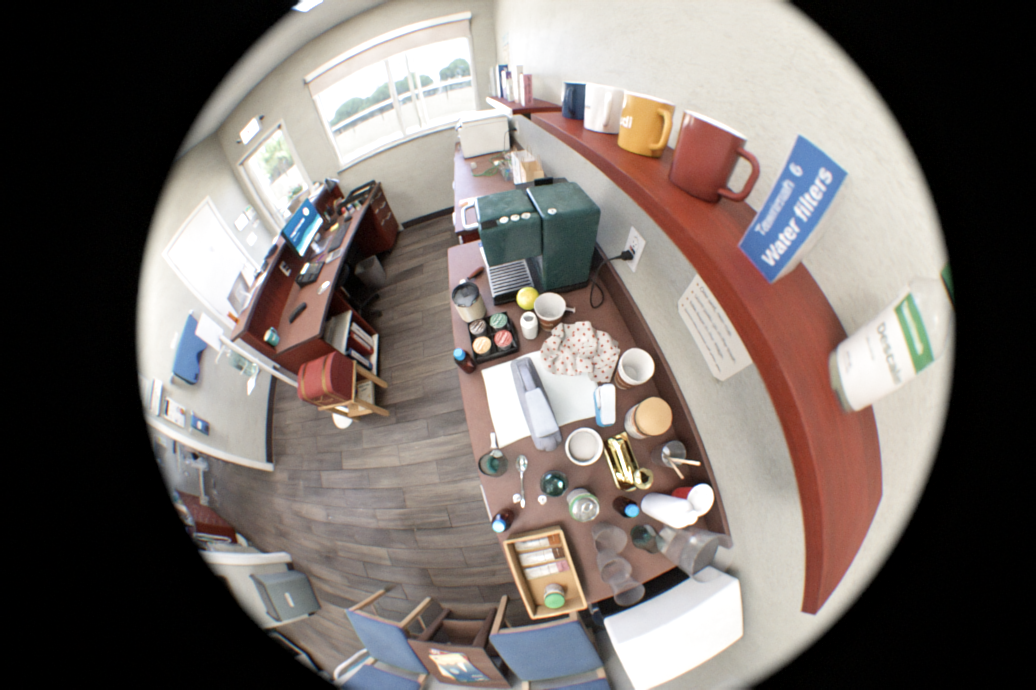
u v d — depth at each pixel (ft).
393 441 4.357
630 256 1.952
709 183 0.608
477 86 4.556
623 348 2.268
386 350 5.492
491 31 2.831
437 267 6.921
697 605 0.691
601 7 0.571
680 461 1.499
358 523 3.195
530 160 3.248
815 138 0.245
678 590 1.000
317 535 2.639
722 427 1.293
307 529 2.620
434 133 5.467
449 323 5.886
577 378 2.121
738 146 0.446
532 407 1.480
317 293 3.412
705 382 1.440
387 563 2.793
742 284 0.476
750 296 0.457
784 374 0.355
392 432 4.458
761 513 0.820
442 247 7.406
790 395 0.337
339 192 5.429
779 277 0.476
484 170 4.383
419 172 6.477
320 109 2.645
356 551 2.759
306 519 2.786
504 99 2.735
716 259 0.516
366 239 6.394
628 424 1.783
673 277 1.549
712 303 1.233
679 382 1.765
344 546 2.736
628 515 1.282
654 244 1.644
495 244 1.751
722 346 1.220
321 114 2.819
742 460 1.083
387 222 6.767
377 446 4.255
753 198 0.714
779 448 0.784
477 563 3.134
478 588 2.797
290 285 3.554
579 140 0.969
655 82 0.834
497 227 1.631
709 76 0.504
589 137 1.008
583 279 2.470
